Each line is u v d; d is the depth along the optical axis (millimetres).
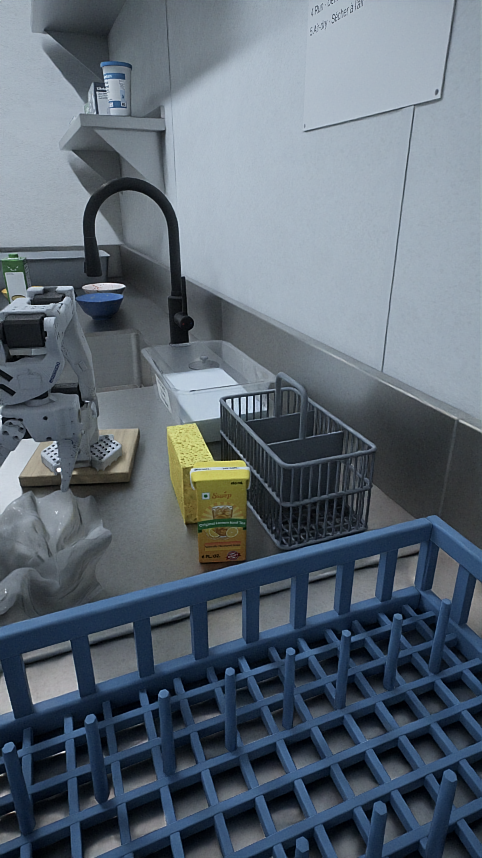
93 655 447
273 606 498
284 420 678
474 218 511
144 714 382
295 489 636
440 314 573
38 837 313
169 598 377
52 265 2113
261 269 1008
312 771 345
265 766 361
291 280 895
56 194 2309
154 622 473
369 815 335
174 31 1288
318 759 366
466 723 381
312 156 773
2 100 2121
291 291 902
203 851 317
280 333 912
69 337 613
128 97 1450
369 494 586
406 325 628
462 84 504
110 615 364
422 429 592
